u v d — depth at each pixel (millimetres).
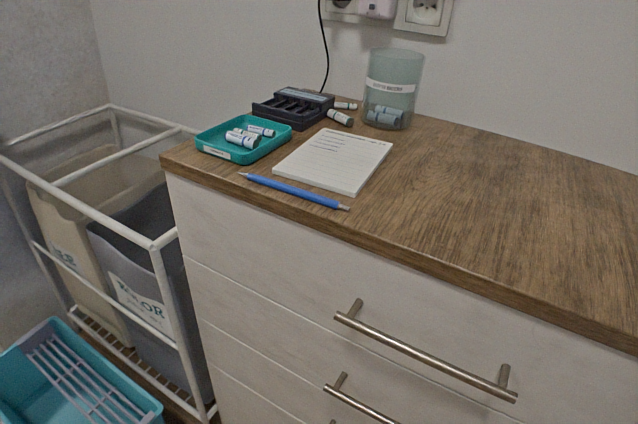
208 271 547
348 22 593
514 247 334
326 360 500
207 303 603
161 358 948
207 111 882
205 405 1040
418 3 536
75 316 1140
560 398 323
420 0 532
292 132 528
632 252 334
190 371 754
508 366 335
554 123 514
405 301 367
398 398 458
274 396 655
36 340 931
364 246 353
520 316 304
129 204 887
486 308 319
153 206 915
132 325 901
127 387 864
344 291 408
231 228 460
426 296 349
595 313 269
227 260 503
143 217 894
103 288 901
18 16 765
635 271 311
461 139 536
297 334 505
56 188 661
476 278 305
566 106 494
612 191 435
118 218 811
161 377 1103
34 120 897
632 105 444
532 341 310
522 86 514
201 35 774
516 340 318
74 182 1039
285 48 688
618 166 492
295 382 582
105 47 964
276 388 632
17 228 951
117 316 972
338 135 508
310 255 407
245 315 556
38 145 930
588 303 278
